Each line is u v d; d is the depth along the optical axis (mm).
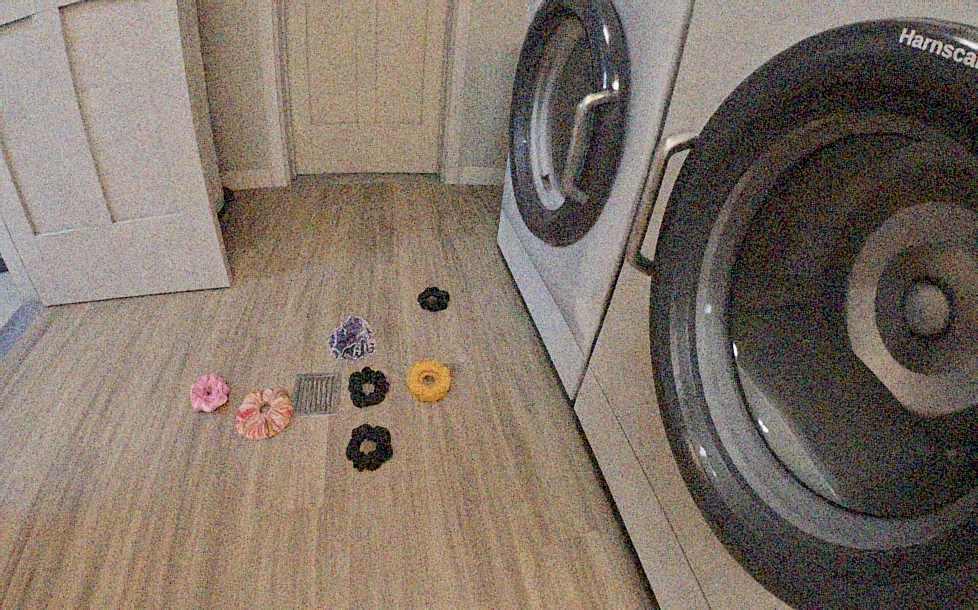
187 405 699
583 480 735
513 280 1261
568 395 846
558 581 576
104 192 731
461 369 927
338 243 1292
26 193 621
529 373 948
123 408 645
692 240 423
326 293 1072
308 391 855
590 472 751
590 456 781
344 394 813
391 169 1850
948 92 130
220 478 603
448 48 1545
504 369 947
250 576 493
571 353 826
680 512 480
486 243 1430
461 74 1566
